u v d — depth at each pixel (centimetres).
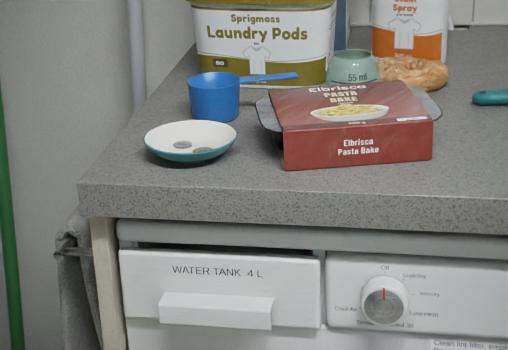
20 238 177.9
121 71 161.3
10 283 167.6
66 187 172.0
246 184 97.5
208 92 111.5
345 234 100.5
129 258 105.3
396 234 99.7
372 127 99.0
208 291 105.2
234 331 108.0
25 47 162.7
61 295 115.6
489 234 98.8
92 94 163.9
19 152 170.8
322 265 103.2
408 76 119.0
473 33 143.6
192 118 115.8
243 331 107.8
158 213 99.4
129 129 113.2
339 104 104.8
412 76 119.0
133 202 99.4
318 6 119.3
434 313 101.7
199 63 126.6
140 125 114.3
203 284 105.0
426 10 125.5
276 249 108.2
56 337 185.4
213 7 121.7
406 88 108.7
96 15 158.2
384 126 99.1
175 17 156.0
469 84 122.8
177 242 104.4
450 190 94.3
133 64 152.0
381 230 100.5
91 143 167.7
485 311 100.6
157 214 99.5
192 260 104.0
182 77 130.5
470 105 115.8
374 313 100.6
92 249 109.1
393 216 95.0
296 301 103.8
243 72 124.4
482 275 99.0
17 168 172.2
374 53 131.0
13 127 169.1
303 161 99.7
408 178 97.3
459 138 106.5
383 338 105.0
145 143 102.7
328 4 120.2
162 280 105.7
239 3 119.6
